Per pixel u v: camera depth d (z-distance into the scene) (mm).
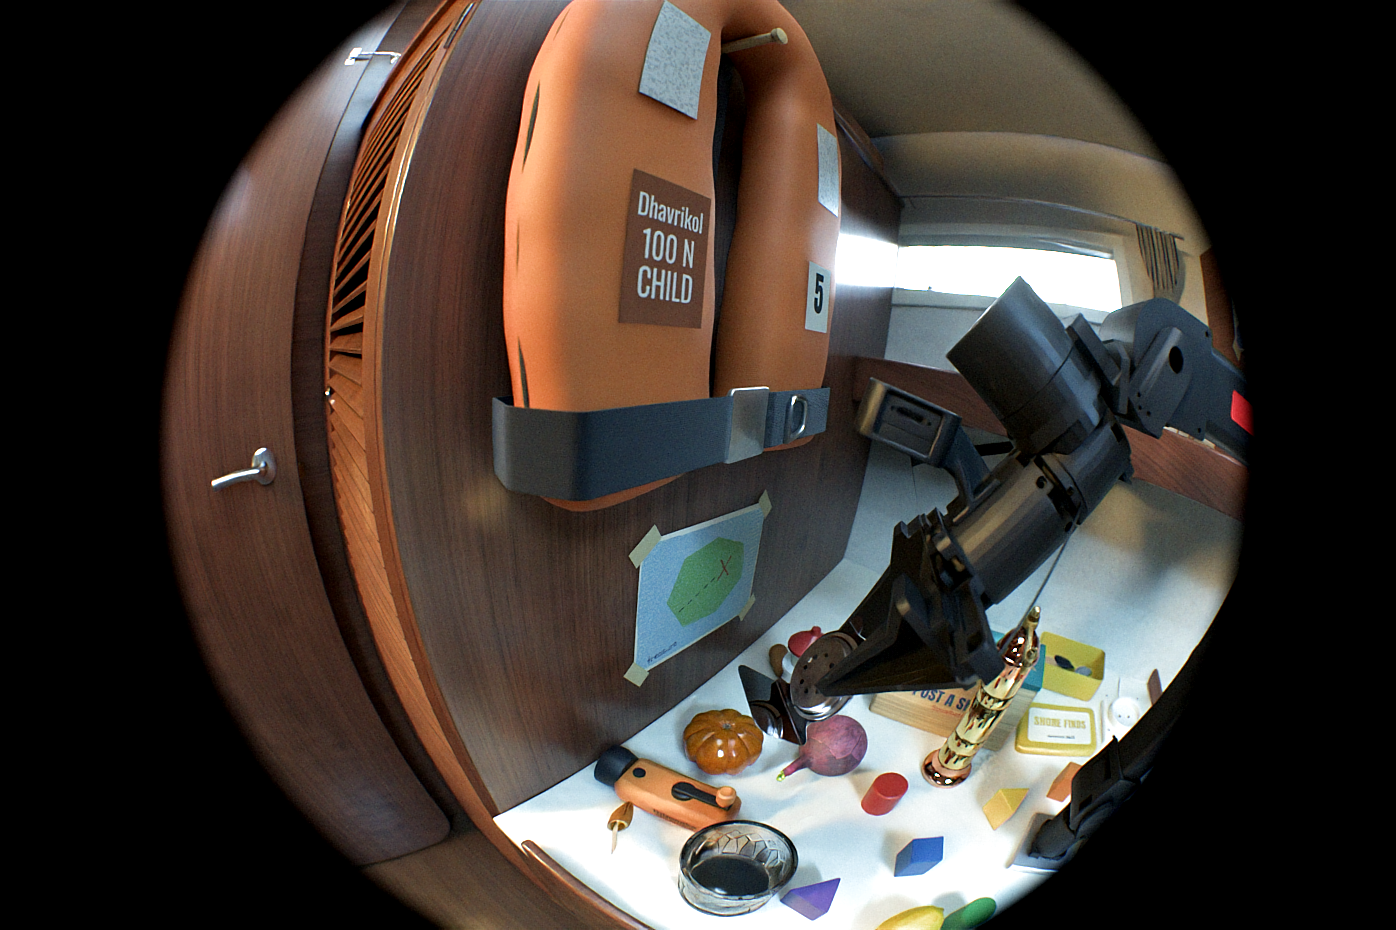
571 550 314
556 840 261
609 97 157
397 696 555
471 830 673
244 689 262
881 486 862
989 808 258
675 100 182
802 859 259
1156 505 410
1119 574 459
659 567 400
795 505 622
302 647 397
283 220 283
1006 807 234
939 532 186
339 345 303
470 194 192
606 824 294
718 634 524
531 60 178
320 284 421
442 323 204
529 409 193
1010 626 608
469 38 135
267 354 329
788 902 200
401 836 481
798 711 231
